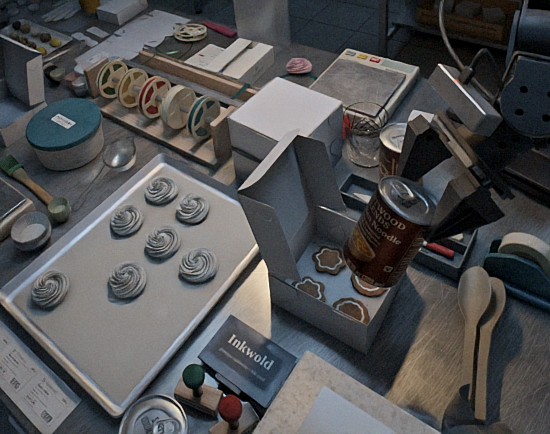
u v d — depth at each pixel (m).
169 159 1.084
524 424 0.603
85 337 0.780
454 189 0.554
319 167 0.813
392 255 0.612
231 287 0.825
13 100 1.375
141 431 0.564
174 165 1.076
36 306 0.837
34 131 1.124
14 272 0.903
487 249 0.802
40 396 0.711
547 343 0.680
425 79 1.219
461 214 0.587
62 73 1.388
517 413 0.614
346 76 1.202
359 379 0.679
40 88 1.248
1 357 0.768
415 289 0.778
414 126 0.639
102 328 0.790
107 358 0.748
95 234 0.952
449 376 0.665
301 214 0.833
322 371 0.553
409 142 0.643
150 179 1.057
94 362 0.745
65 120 1.144
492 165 0.570
